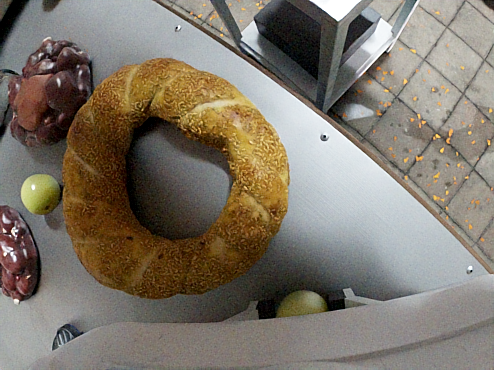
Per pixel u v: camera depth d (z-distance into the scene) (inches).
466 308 3.04
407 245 5.90
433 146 34.35
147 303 7.27
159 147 7.16
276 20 28.88
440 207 34.12
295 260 6.44
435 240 5.75
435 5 33.69
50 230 8.09
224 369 3.08
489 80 32.14
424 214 5.82
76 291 7.87
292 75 32.49
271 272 6.55
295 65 32.41
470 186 33.11
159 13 7.24
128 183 7.37
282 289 6.50
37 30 8.48
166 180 7.12
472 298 3.23
